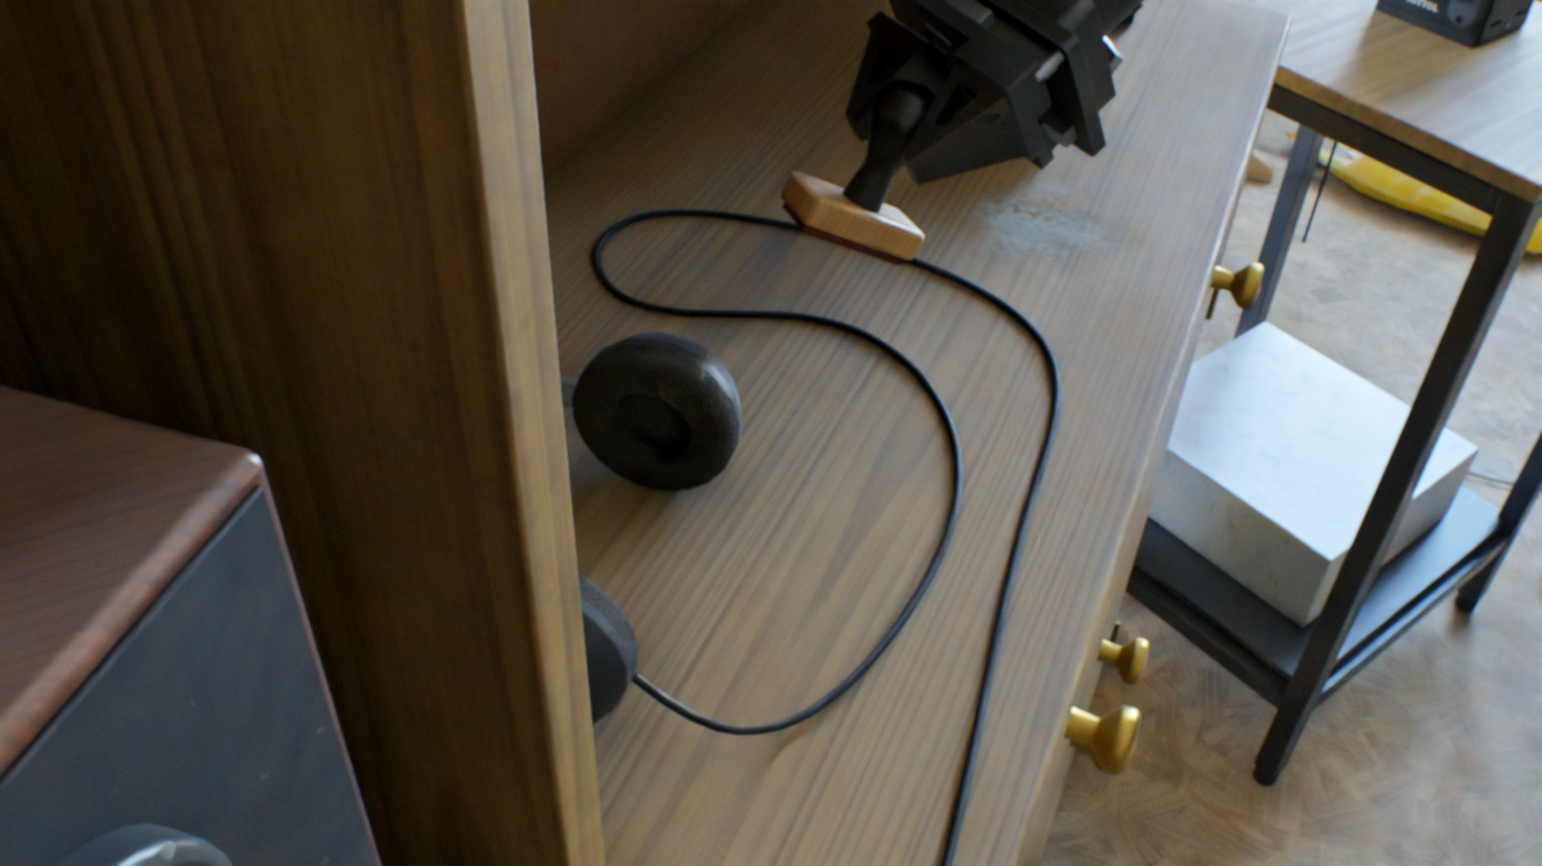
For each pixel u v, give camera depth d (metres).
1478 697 1.502
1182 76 0.860
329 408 0.267
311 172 0.228
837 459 0.569
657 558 0.522
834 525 0.539
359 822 0.252
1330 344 2.006
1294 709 1.319
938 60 0.576
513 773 0.326
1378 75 1.049
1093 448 0.580
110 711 0.174
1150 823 1.367
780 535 0.534
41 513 0.186
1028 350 0.631
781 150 0.768
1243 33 0.915
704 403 0.511
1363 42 1.096
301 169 0.229
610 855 0.423
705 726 0.442
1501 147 0.966
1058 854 1.337
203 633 0.190
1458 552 1.462
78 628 0.171
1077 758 1.425
